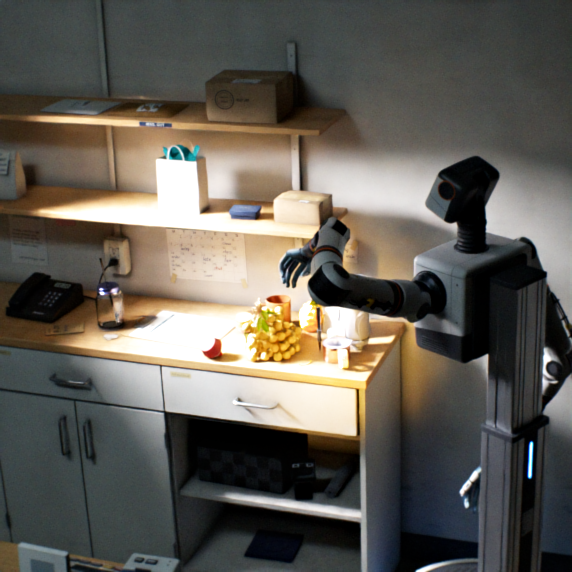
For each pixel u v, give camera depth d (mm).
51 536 4568
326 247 3291
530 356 3501
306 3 4040
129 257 4572
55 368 4296
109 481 4391
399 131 4090
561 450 4295
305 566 4428
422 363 4352
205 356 4126
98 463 4379
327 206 4106
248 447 4577
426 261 3489
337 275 3160
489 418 3580
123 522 4435
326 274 3159
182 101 4275
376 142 4128
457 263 3447
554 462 4320
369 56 4035
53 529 4553
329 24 4040
